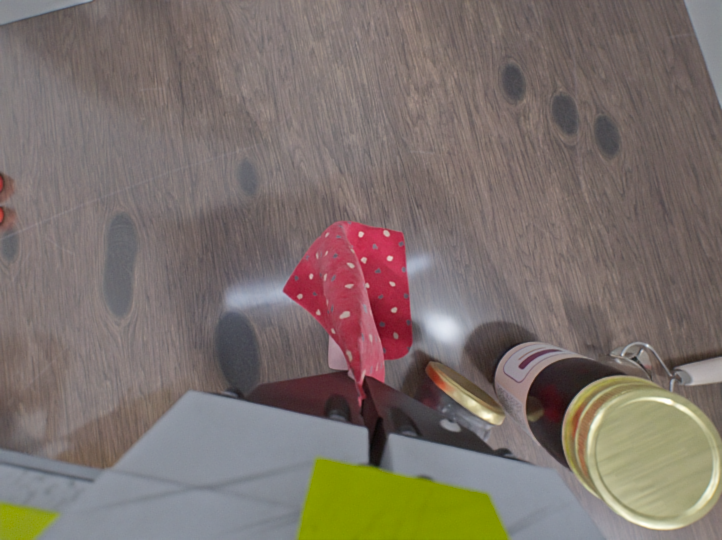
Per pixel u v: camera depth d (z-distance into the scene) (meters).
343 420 0.070
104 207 0.323
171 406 0.300
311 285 0.290
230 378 0.298
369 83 0.316
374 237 0.294
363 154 0.309
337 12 0.325
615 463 0.147
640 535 0.263
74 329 0.313
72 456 0.302
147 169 0.323
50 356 0.312
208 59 0.330
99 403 0.305
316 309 0.290
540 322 0.284
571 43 0.306
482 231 0.295
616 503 0.145
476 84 0.308
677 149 0.290
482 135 0.303
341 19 0.324
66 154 0.331
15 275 0.323
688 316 0.276
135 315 0.310
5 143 0.337
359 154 0.310
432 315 0.291
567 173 0.294
